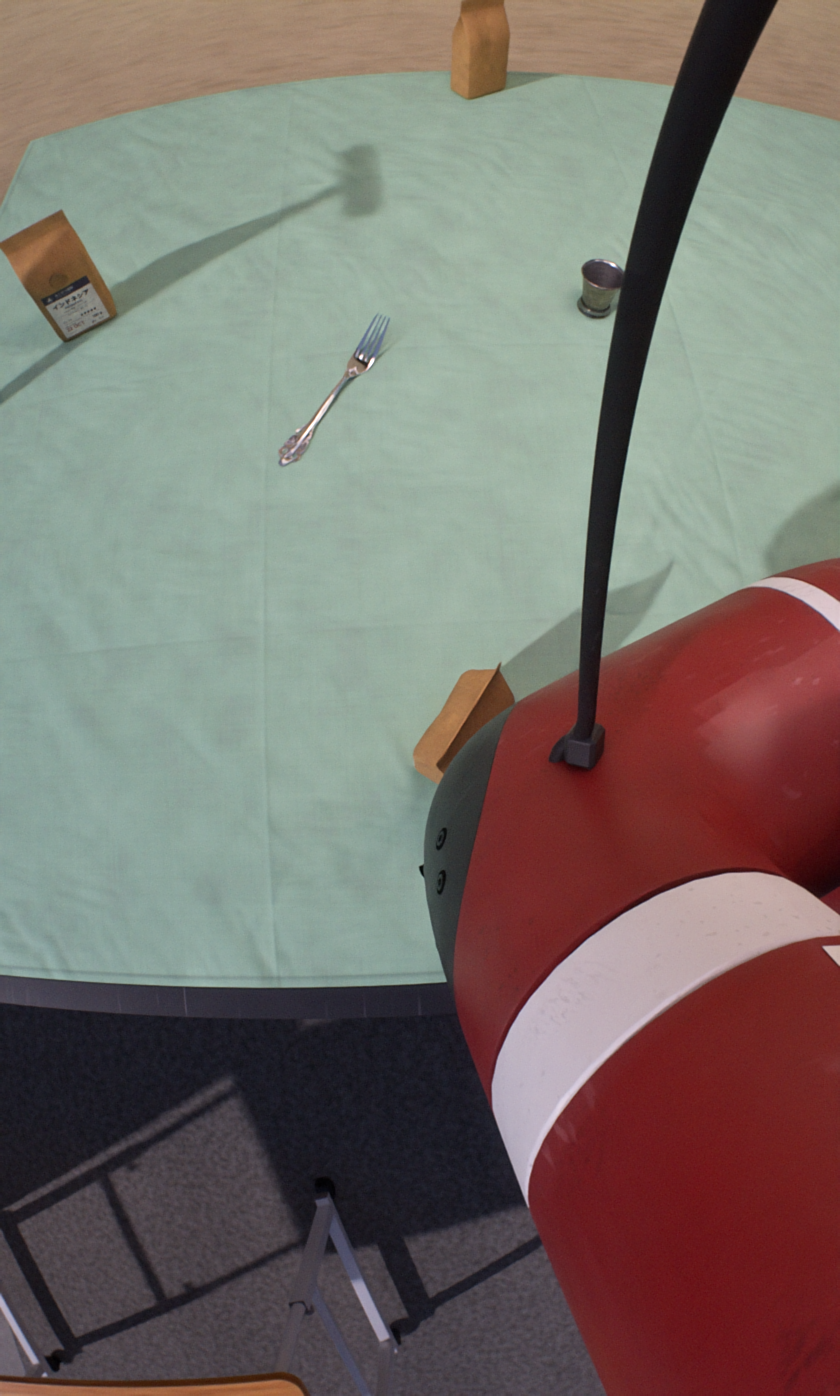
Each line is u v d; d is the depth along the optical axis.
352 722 0.610
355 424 0.659
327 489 0.647
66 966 0.577
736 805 0.193
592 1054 0.119
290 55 0.849
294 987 0.577
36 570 0.642
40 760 0.610
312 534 0.639
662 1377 0.066
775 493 0.640
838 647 0.214
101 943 0.581
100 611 0.632
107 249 0.719
